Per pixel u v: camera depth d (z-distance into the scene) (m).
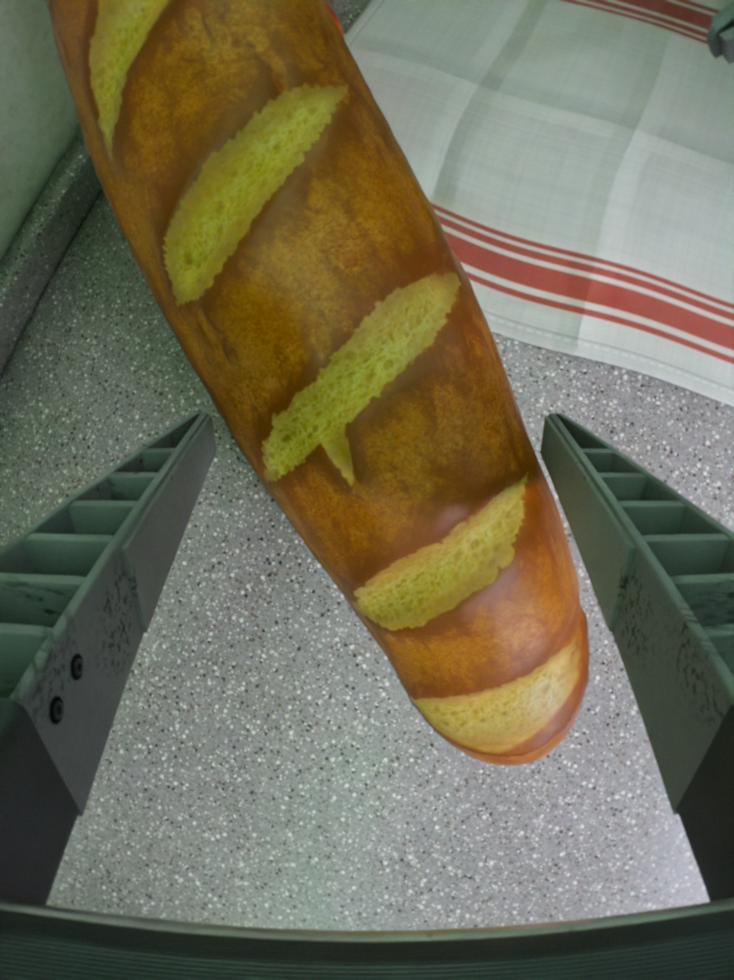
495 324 0.324
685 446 0.306
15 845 0.066
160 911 0.301
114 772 0.315
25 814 0.070
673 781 0.088
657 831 0.281
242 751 0.309
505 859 0.288
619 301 0.319
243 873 0.300
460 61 0.350
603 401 0.314
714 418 0.306
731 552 0.109
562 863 0.284
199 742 0.312
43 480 0.342
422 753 0.300
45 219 0.333
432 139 0.344
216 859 0.303
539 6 0.351
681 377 0.310
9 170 0.306
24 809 0.070
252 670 0.315
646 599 0.103
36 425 0.347
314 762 0.305
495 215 0.333
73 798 0.083
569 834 0.286
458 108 0.345
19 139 0.302
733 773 0.071
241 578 0.322
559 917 0.280
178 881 0.303
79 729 0.088
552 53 0.344
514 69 0.346
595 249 0.324
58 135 0.326
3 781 0.066
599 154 0.332
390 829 0.296
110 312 0.352
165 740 0.314
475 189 0.337
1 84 0.274
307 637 0.314
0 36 0.259
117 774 0.314
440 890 0.289
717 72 0.332
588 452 0.145
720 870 0.071
